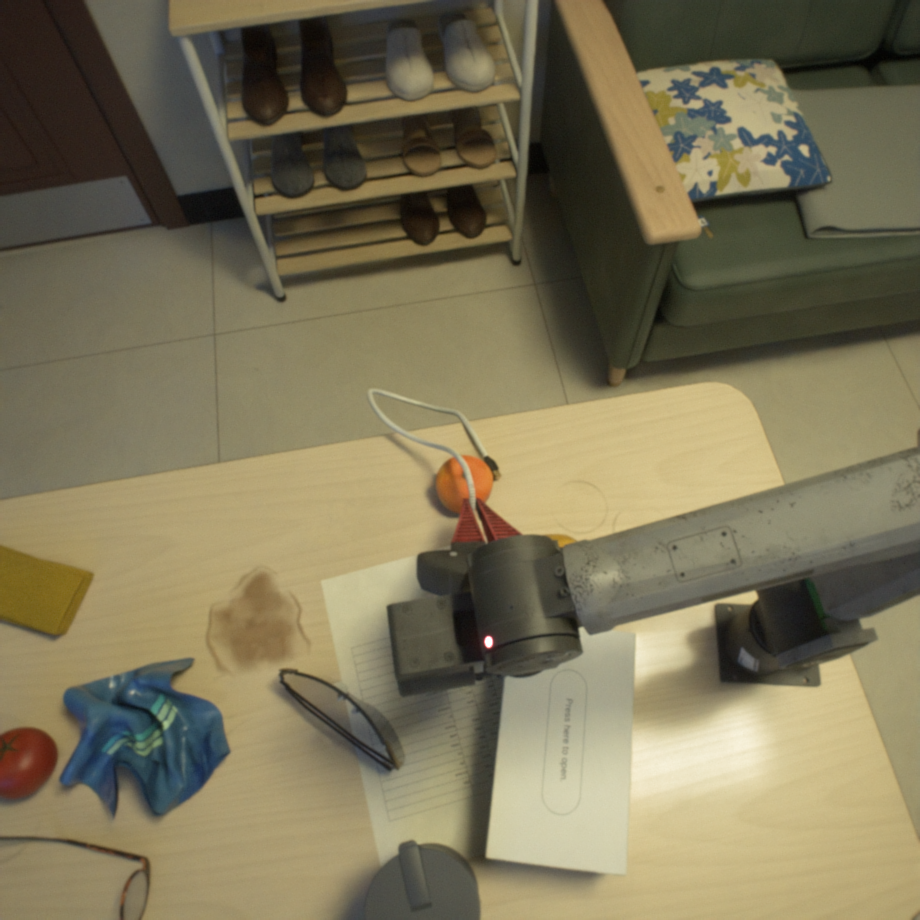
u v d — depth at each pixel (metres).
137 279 1.918
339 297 1.881
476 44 1.454
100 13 1.466
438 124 1.718
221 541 0.822
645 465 0.853
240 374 1.788
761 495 0.413
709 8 1.420
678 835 0.689
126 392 1.772
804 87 1.569
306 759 0.724
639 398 0.891
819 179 1.374
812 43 1.512
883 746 0.719
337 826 0.698
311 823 0.699
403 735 0.731
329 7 1.227
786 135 1.369
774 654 0.671
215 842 0.693
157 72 1.602
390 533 0.823
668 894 0.668
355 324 1.844
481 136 1.637
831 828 0.689
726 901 0.665
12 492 1.664
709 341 1.582
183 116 1.710
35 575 0.789
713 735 0.727
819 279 1.383
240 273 1.920
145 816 0.703
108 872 0.682
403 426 1.720
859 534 0.385
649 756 0.720
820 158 1.375
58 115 1.646
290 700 0.748
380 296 1.880
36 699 0.751
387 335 1.828
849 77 1.582
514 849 0.617
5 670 0.764
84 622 0.785
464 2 1.588
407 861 0.576
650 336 1.538
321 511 0.835
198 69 1.289
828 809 0.696
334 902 0.670
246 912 0.667
